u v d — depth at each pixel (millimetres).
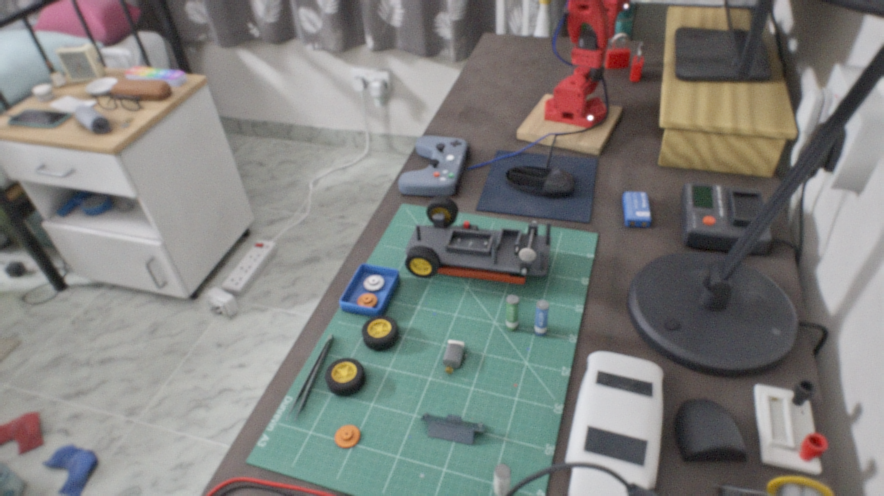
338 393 652
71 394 1605
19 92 1800
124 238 1669
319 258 1958
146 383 1617
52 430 1523
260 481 589
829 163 669
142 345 1721
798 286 742
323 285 1861
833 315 700
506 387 653
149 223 1710
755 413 614
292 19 2138
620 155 984
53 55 1876
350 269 817
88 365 1678
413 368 681
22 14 1656
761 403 613
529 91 1171
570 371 664
